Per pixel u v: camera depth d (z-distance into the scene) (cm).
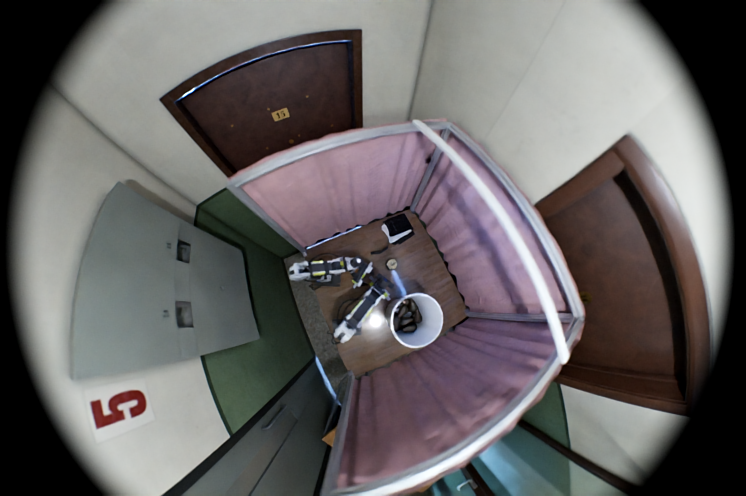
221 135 52.0
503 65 26.4
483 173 58.2
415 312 94.6
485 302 85.1
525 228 48.5
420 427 32.5
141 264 25.5
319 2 20.3
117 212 17.4
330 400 131.9
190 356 32.3
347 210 104.0
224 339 53.5
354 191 89.2
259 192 57.6
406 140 67.3
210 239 69.6
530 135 33.7
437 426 30.8
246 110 49.5
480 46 27.4
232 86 36.6
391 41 41.9
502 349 48.8
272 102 53.1
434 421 33.5
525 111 30.5
